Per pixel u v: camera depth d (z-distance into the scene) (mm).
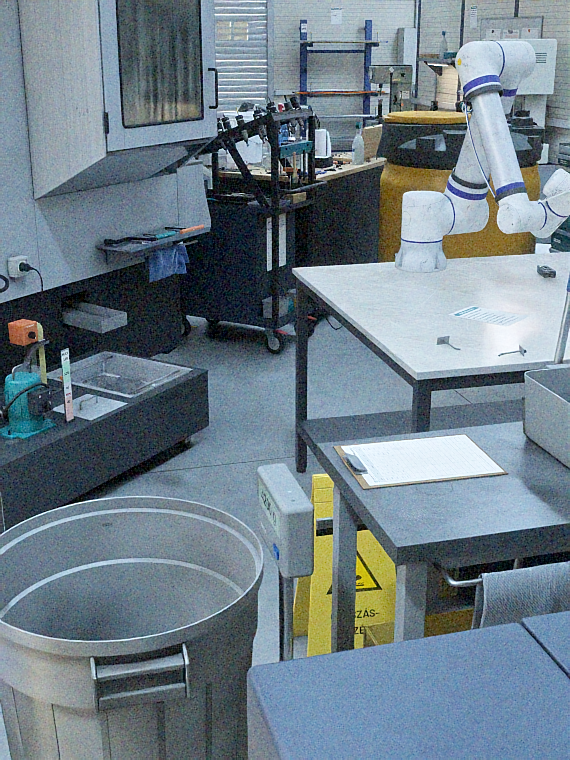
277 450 4283
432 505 1948
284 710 361
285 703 365
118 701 1676
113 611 2241
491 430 2319
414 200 3688
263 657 2854
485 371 2689
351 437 3813
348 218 6340
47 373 4221
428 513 1916
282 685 375
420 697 368
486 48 3362
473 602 3130
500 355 2764
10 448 3457
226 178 6129
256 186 5288
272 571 3314
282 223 5608
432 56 9934
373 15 12631
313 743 344
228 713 1887
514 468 2115
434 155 5572
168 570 2215
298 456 4036
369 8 12589
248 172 5287
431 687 374
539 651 396
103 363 4513
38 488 3489
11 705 1833
